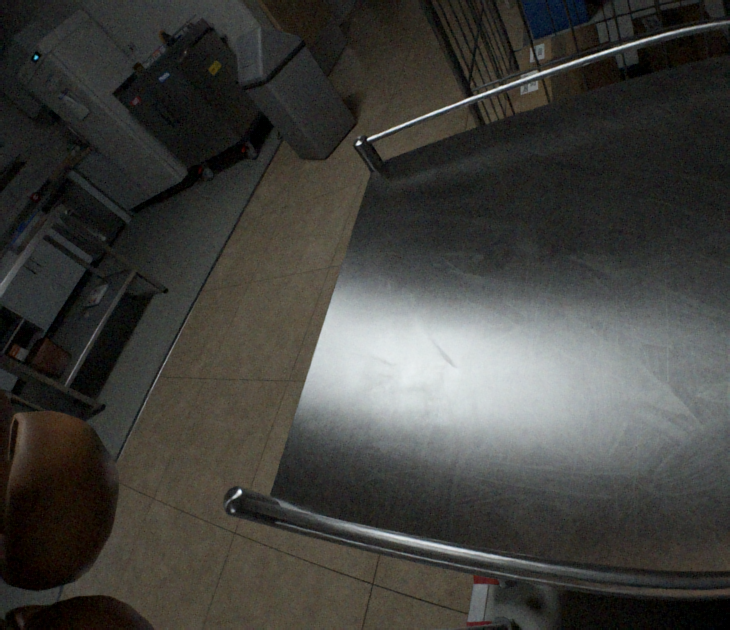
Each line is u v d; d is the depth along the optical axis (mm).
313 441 353
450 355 326
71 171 4276
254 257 2488
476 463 269
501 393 286
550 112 421
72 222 2440
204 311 2459
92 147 3752
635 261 282
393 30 3494
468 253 375
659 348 243
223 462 1654
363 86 3084
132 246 4136
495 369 298
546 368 278
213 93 3066
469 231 390
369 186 534
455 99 2240
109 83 3397
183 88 2950
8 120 4186
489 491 254
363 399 349
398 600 1016
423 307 369
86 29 3215
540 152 396
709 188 277
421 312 367
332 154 2693
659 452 213
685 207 281
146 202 4634
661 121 334
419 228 433
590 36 1220
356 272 450
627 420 232
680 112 327
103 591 1612
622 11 1876
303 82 2424
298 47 2327
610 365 255
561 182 361
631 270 281
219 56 3132
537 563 184
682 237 271
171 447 1901
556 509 228
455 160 464
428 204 447
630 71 1347
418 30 3169
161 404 2156
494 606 895
